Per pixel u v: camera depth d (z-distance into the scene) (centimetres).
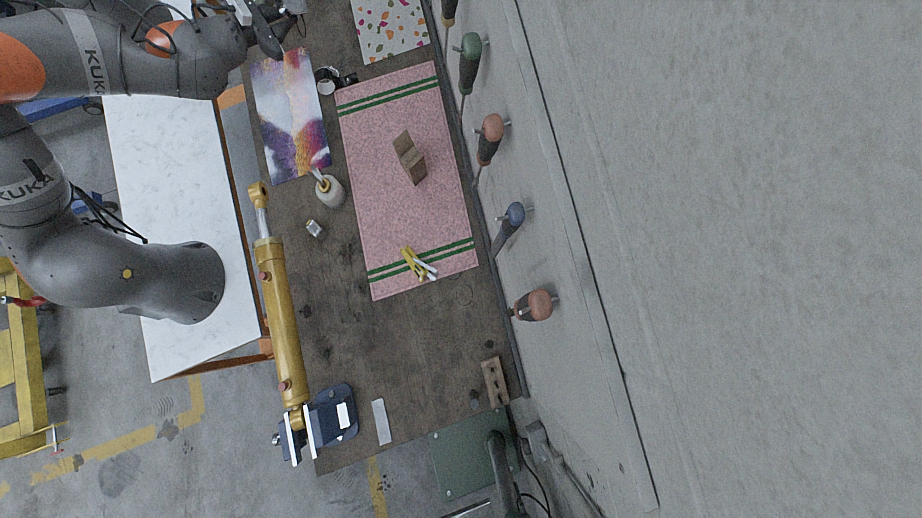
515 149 53.4
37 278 81.6
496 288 119.2
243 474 201.8
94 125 224.6
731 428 23.8
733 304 21.1
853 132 13.3
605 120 30.3
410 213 126.2
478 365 120.9
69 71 69.9
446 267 124.1
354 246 125.3
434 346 121.6
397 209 126.4
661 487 36.3
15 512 199.2
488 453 195.1
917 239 12.2
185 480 201.3
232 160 188.9
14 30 63.2
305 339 121.7
